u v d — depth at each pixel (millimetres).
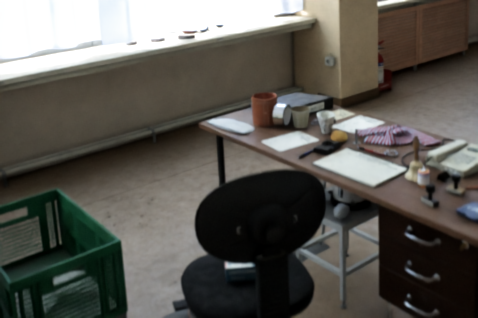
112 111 4762
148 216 3675
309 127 2855
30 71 4072
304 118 2830
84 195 3999
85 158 4617
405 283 2156
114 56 4386
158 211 3731
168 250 3291
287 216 1905
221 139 2980
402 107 5402
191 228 3509
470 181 2224
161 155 4599
